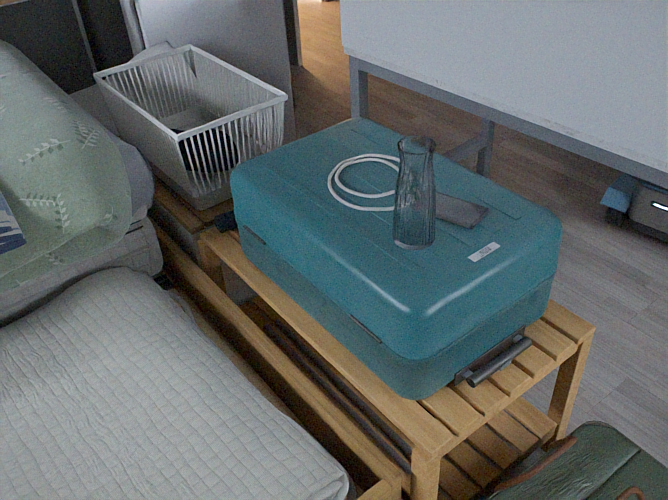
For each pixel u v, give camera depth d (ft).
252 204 4.609
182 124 7.219
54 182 4.523
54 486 3.803
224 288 5.964
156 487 3.785
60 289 5.370
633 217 7.371
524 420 5.096
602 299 6.783
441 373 3.925
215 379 4.388
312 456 3.959
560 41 4.315
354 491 4.164
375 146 4.929
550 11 4.273
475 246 3.884
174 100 7.333
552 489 4.265
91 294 5.113
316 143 5.021
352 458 4.267
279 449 3.954
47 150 4.639
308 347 5.856
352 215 4.216
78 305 5.041
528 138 9.596
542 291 4.276
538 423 5.066
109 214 4.601
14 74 5.540
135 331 4.737
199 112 7.288
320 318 4.480
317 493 3.790
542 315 4.597
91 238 4.874
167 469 3.874
